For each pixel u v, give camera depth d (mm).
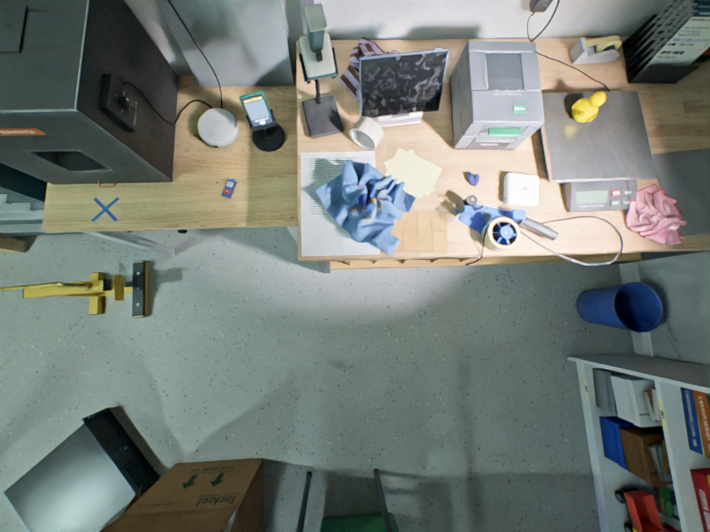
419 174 993
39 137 816
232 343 1771
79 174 1041
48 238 1847
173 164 1138
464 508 1657
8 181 1091
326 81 1042
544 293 1855
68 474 1488
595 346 1811
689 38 936
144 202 1114
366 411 1726
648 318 1611
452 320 1818
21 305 1781
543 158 1012
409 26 1044
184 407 1710
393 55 862
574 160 963
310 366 1759
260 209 1119
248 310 1803
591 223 979
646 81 1060
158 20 994
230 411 1711
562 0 970
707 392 1111
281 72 1146
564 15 1022
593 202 963
